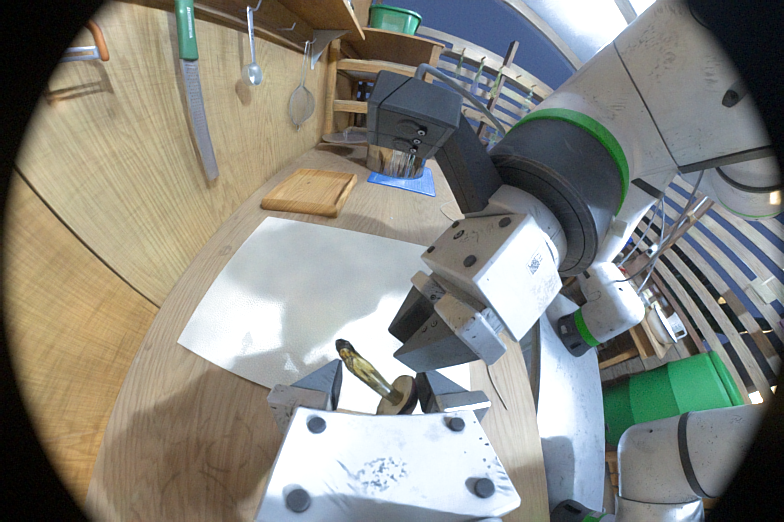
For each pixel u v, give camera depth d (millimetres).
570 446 214
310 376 83
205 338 158
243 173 324
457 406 70
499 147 78
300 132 539
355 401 169
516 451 145
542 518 76
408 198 490
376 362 203
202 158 178
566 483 156
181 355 134
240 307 201
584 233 60
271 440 120
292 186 416
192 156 172
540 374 340
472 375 215
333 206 349
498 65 827
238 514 55
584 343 355
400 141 84
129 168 77
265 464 101
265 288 230
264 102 293
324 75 523
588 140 51
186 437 82
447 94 59
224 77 154
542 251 65
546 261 67
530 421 173
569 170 53
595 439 214
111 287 76
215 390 130
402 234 376
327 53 452
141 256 120
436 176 677
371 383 96
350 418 52
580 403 287
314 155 620
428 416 56
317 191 416
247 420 124
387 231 373
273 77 274
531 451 144
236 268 236
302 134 560
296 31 240
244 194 351
